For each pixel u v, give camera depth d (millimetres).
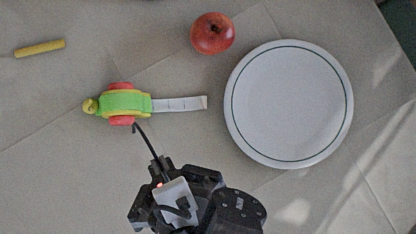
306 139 998
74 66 1016
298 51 996
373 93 1016
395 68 1018
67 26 1018
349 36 1019
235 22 1019
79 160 1011
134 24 1018
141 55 1017
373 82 1017
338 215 1009
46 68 1015
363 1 1021
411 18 1315
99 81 1015
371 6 1021
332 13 1020
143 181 1010
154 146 1012
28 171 1010
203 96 1001
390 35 1020
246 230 600
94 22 1018
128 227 1007
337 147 1013
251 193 1010
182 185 649
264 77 1001
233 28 973
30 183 1009
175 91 1015
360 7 1021
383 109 1015
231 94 990
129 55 1017
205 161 1011
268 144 995
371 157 1012
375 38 1019
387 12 1315
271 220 1008
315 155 988
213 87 1015
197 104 1010
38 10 1018
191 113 1014
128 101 949
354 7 1021
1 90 1014
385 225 1009
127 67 1016
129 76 1015
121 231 1007
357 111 1015
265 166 1011
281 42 992
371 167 1012
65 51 1016
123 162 1011
